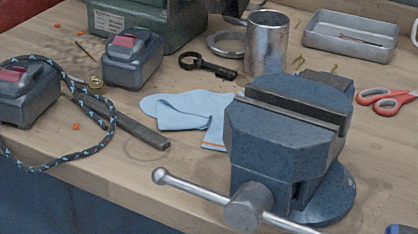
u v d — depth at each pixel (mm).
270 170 661
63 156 861
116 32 1160
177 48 1150
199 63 1088
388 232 736
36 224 1062
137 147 899
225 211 663
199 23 1198
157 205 810
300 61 1125
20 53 1129
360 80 1086
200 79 1069
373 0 1245
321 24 1267
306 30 1167
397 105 999
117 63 1005
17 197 1051
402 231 730
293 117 680
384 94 1026
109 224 953
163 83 1053
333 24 1261
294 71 1104
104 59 1011
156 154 887
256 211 646
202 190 685
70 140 907
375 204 809
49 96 957
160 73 1082
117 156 879
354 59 1151
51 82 954
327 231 764
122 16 1134
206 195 682
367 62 1144
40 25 1230
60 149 888
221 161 878
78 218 987
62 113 966
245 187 671
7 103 902
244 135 656
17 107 899
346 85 794
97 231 979
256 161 665
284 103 716
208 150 899
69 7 1308
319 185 777
